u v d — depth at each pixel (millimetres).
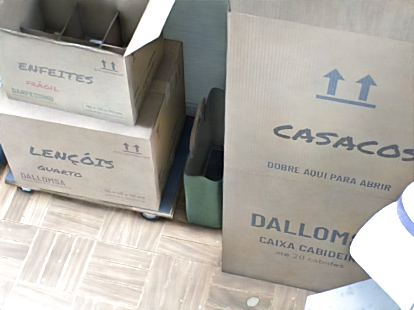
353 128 1766
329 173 1933
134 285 2509
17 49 2071
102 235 2618
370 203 1998
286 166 1954
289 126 1817
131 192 2457
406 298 1440
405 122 1705
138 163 2306
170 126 2466
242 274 2514
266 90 1731
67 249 2588
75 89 2147
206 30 2531
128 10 2263
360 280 2352
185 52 2645
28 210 2678
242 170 2018
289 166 1951
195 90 2801
